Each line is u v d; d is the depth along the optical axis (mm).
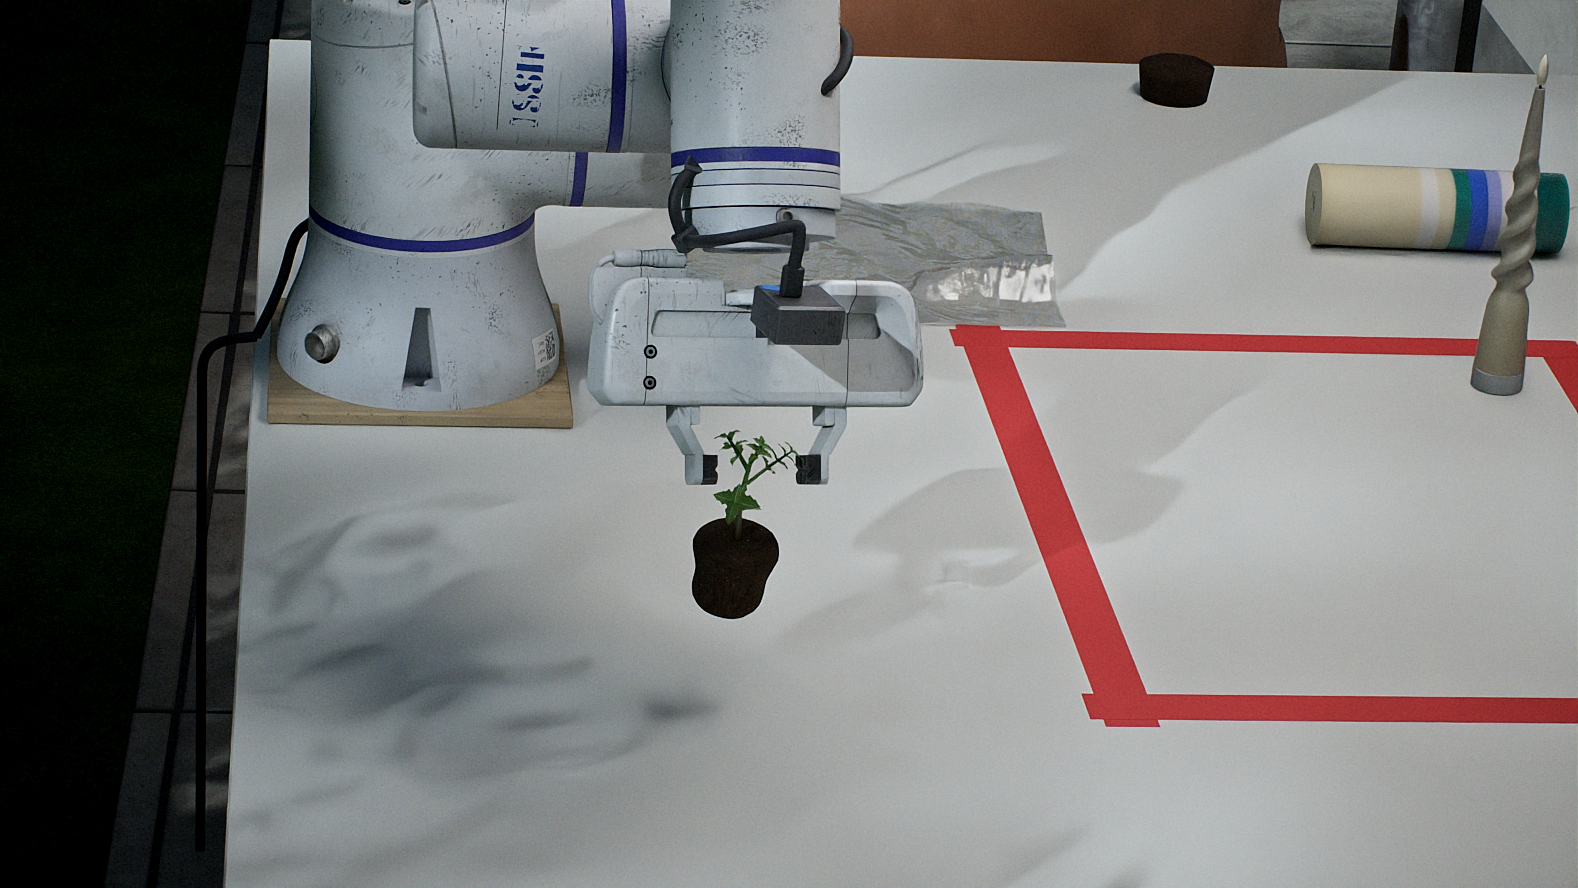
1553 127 3502
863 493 2703
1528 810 2352
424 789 2290
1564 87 3607
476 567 2560
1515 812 2349
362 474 2679
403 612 2495
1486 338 2923
